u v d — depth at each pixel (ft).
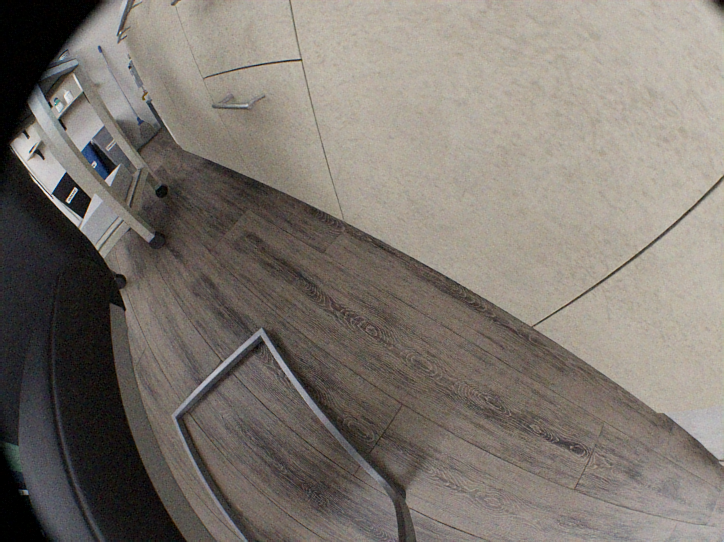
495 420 1.545
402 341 1.739
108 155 2.310
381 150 0.931
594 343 1.155
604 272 0.774
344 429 1.505
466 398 1.602
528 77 0.406
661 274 0.579
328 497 1.313
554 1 0.180
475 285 1.444
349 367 1.661
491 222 0.959
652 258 0.571
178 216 2.212
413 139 0.802
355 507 1.296
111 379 0.216
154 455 0.240
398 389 1.617
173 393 1.473
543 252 0.914
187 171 2.588
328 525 1.225
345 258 1.971
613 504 1.200
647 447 1.373
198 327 1.711
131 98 2.182
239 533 1.022
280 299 1.829
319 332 1.744
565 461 1.407
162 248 2.031
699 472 1.098
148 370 1.513
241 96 0.926
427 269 1.950
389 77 0.595
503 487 1.360
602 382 1.627
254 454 1.383
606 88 0.304
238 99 0.959
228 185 2.361
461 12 0.312
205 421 1.428
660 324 0.721
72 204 1.781
